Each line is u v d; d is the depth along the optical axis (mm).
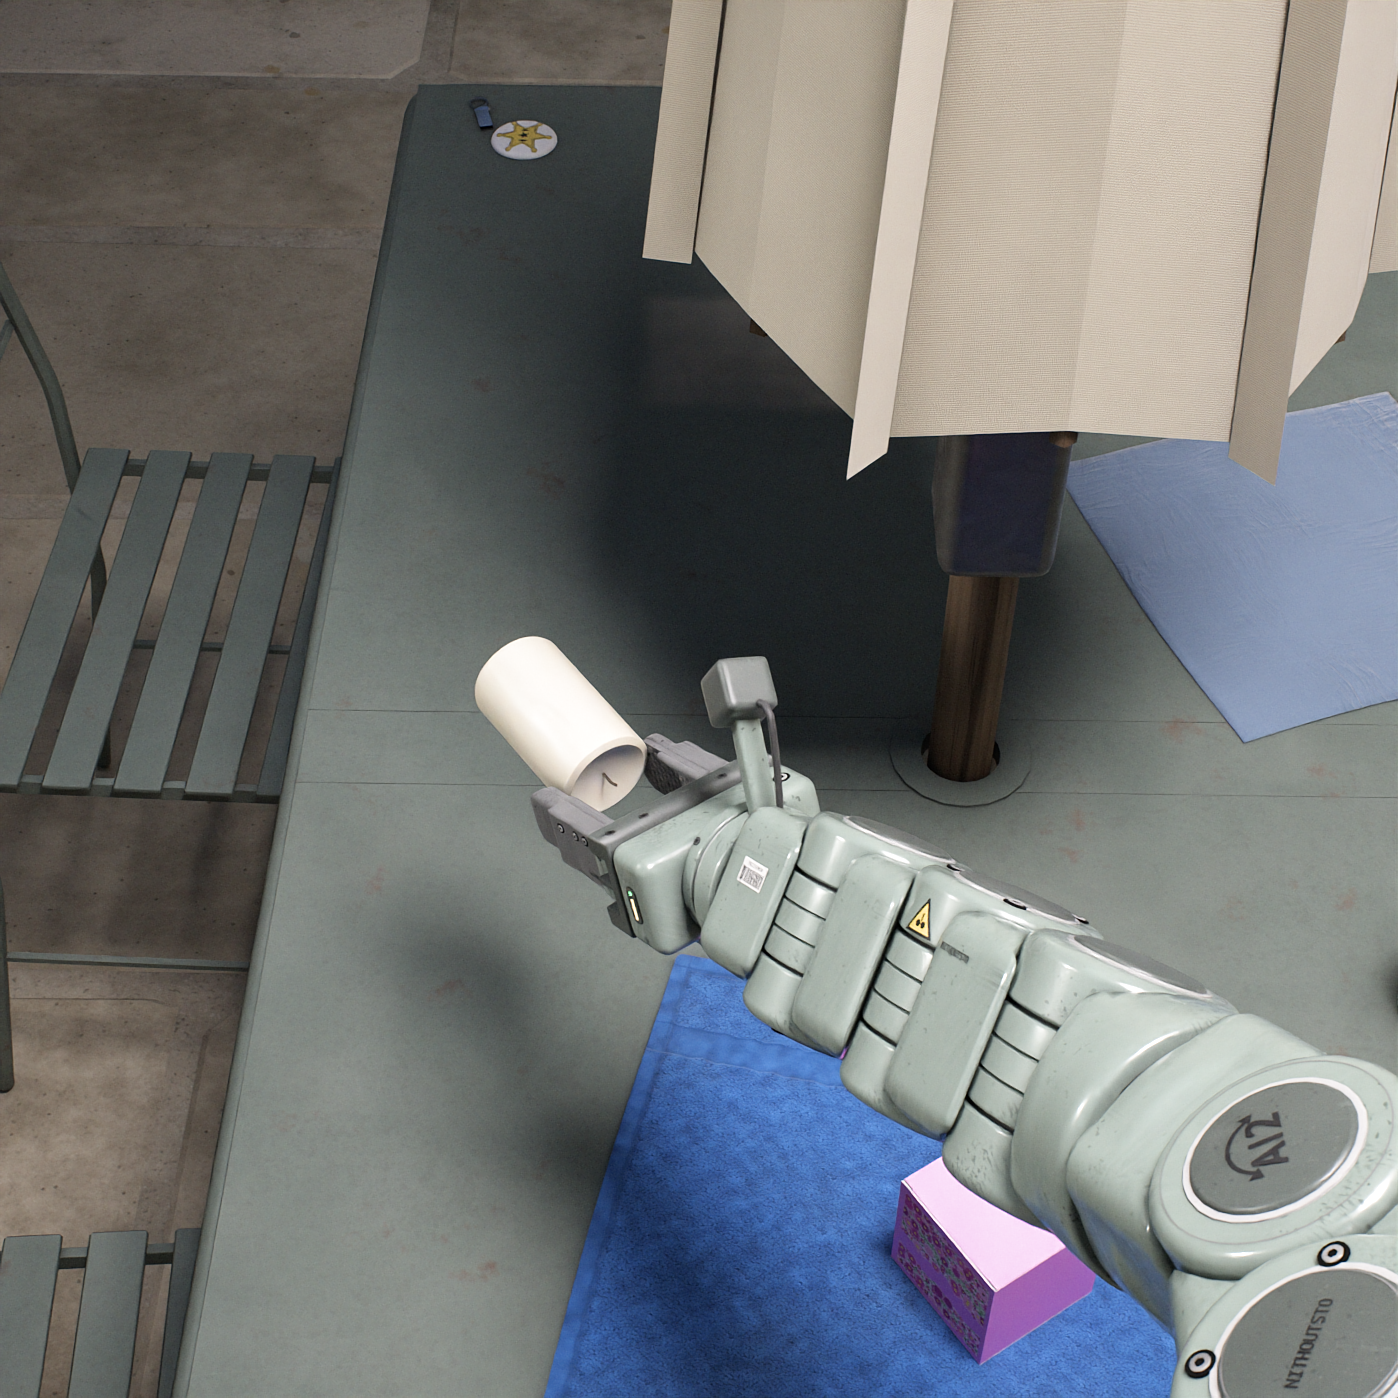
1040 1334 1200
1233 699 1523
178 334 2987
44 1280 1541
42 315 3013
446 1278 1224
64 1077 2190
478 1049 1326
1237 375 1067
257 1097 1302
